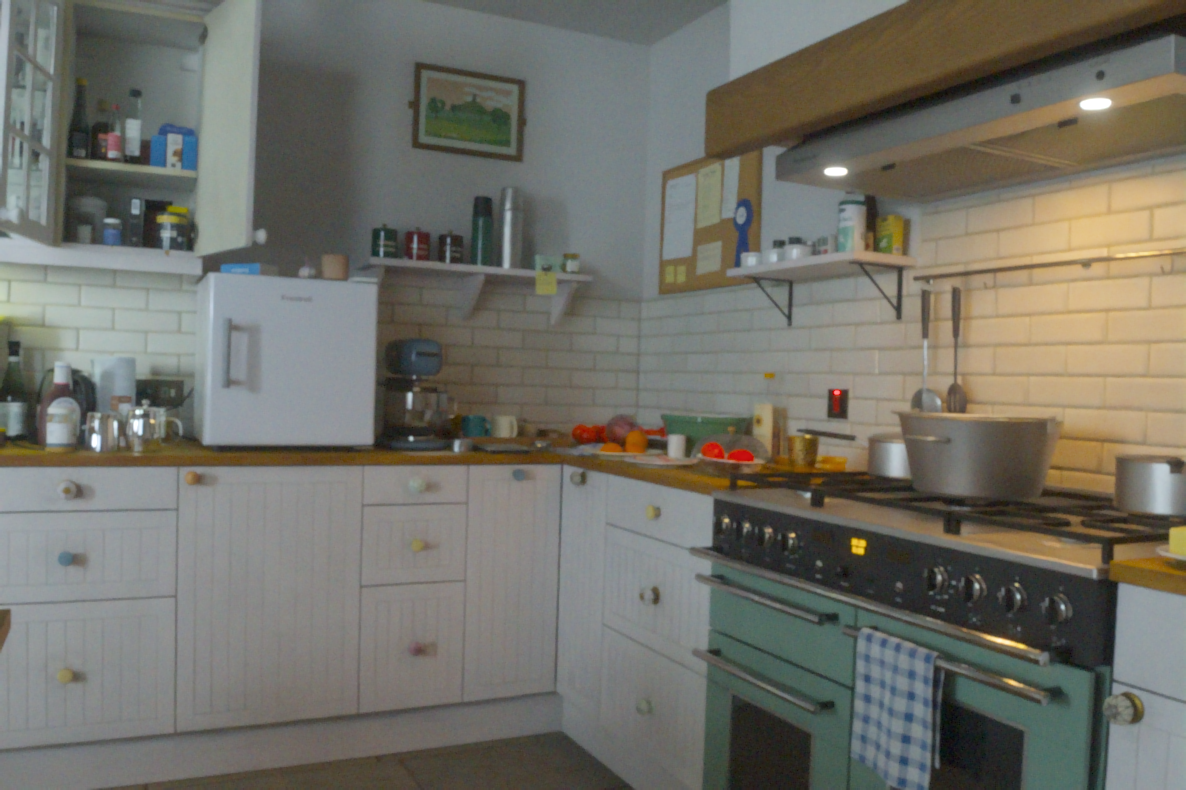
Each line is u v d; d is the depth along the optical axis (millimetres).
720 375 3337
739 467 2381
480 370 3564
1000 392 2270
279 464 2676
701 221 3448
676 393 3594
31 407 2921
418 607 2883
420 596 2884
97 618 2498
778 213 3078
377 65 3377
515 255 3448
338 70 3318
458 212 3520
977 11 1637
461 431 3289
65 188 2783
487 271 3312
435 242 3485
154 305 3071
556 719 3147
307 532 2734
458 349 3525
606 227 3786
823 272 2750
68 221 2813
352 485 2787
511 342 3615
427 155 3464
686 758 2381
